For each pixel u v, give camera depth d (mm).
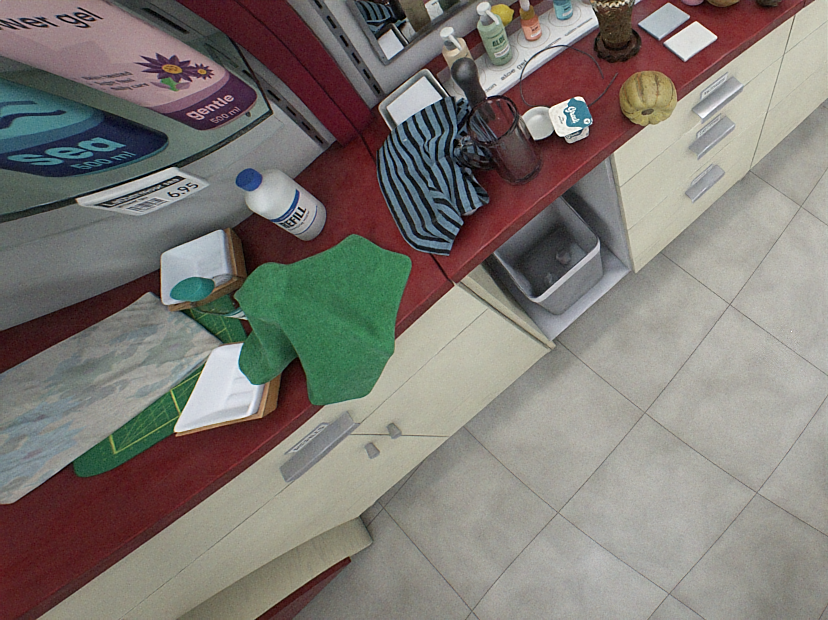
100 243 646
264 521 799
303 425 668
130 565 627
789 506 1352
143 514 572
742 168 1658
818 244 1733
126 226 646
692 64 915
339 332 632
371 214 773
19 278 636
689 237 1734
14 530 578
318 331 608
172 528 624
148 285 701
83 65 399
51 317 681
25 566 564
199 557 733
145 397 621
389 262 736
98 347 654
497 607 1180
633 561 1267
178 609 819
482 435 1423
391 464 1109
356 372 666
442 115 807
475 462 1381
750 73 1124
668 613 1192
